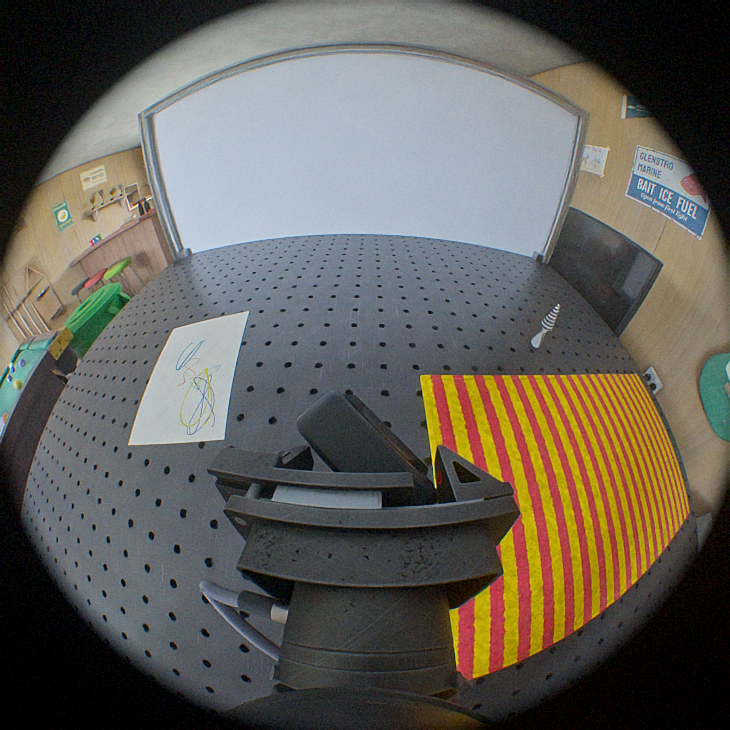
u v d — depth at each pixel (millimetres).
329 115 441
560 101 226
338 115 443
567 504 196
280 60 238
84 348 660
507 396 314
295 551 53
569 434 264
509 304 497
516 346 395
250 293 501
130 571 110
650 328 540
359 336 398
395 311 450
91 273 1427
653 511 135
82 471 172
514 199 620
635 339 646
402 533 59
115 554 115
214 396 307
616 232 511
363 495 74
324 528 60
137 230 1249
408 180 625
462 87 325
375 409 304
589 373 353
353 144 528
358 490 75
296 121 447
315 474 80
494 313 464
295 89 349
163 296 533
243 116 394
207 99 293
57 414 222
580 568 132
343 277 542
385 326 418
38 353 334
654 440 223
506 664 71
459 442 268
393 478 78
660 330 477
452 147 513
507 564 163
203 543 172
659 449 206
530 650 75
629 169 353
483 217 702
